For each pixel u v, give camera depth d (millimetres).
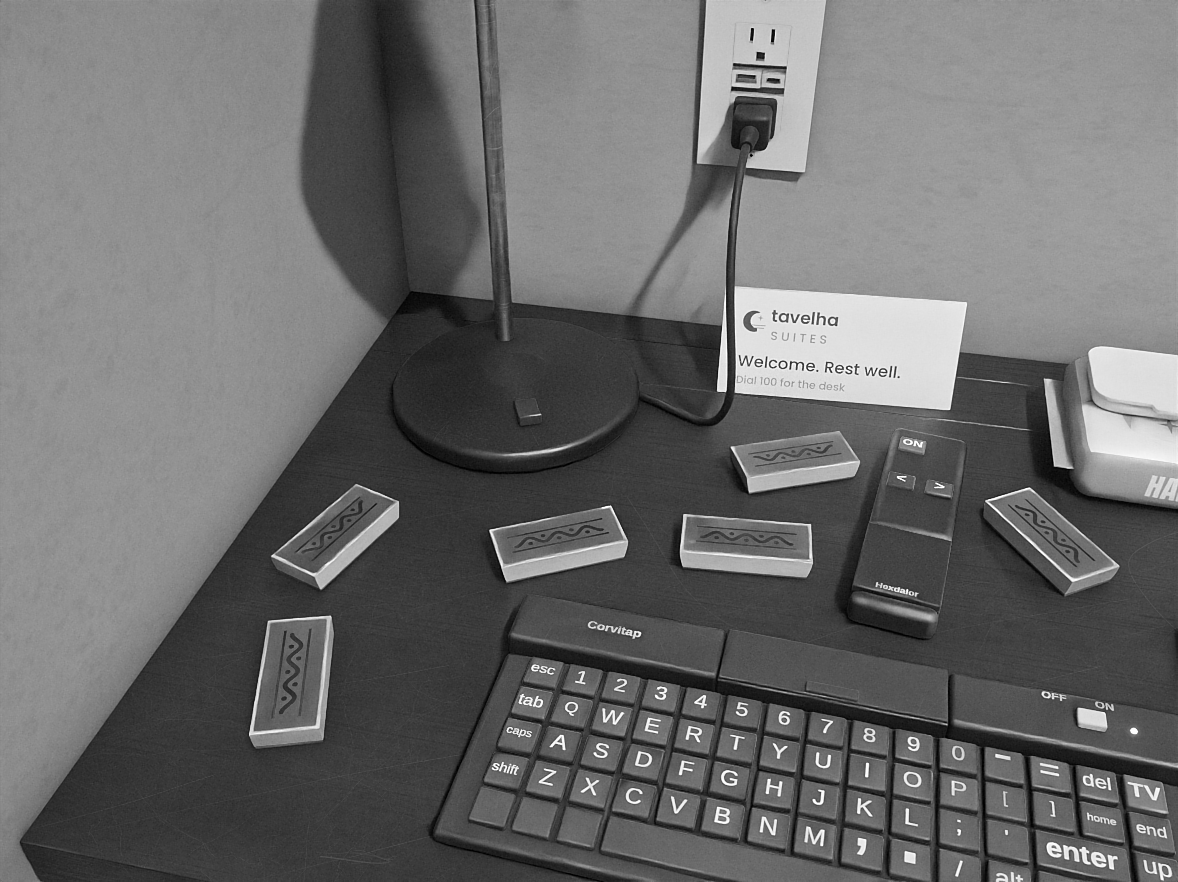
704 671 517
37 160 430
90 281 470
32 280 436
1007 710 498
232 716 521
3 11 403
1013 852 450
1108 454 621
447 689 534
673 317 809
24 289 432
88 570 495
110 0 460
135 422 516
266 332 629
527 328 762
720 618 570
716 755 488
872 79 678
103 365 487
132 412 512
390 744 508
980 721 494
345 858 462
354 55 697
